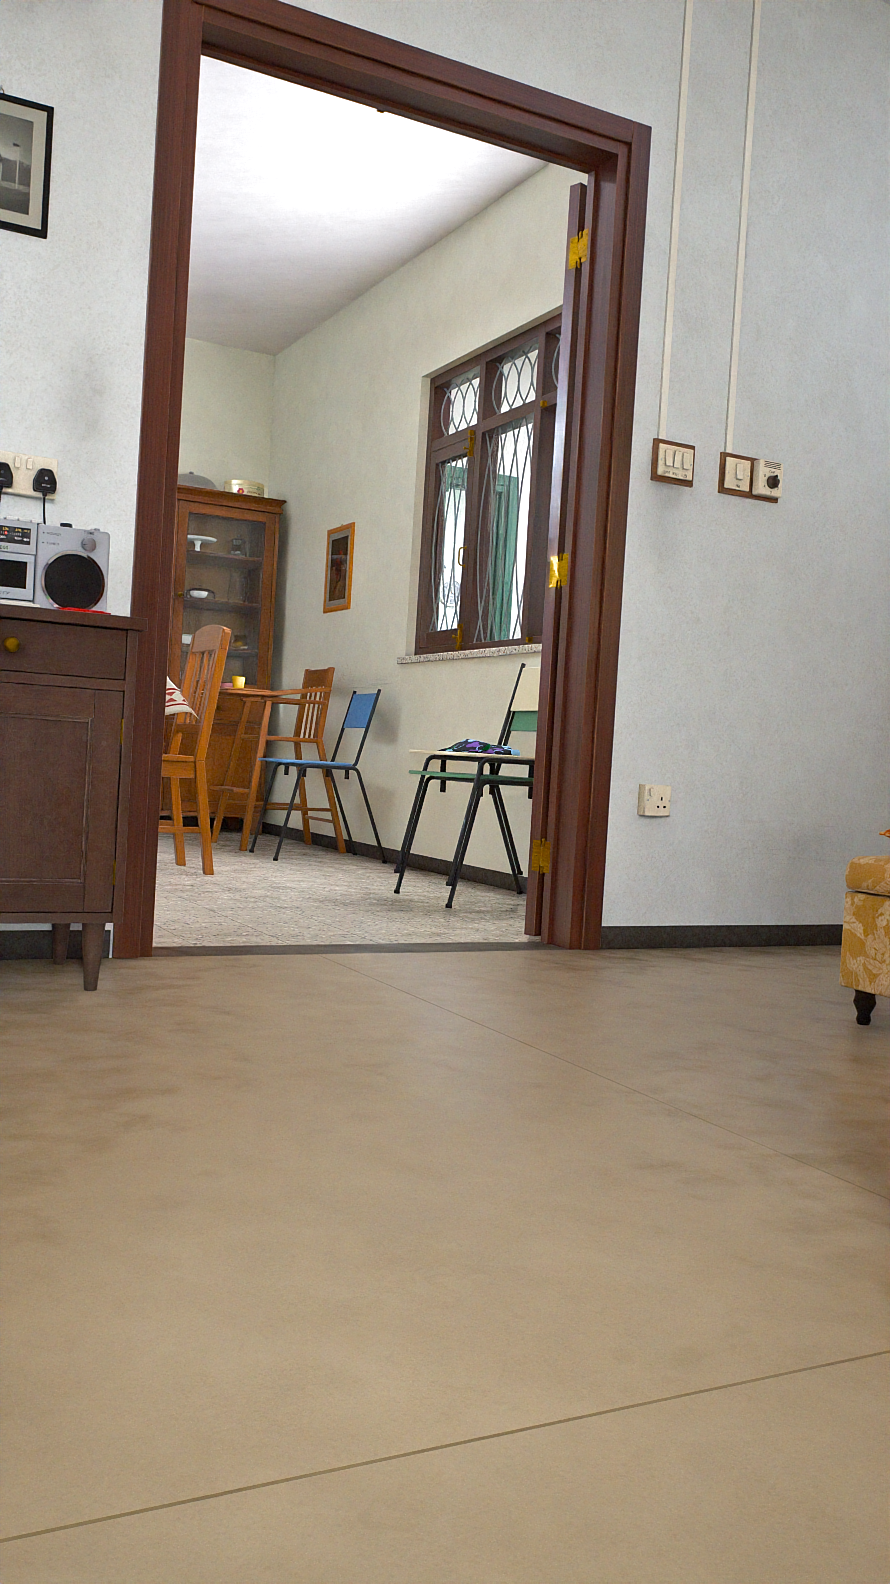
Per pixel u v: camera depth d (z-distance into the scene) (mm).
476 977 3046
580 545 3626
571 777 3618
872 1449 996
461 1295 1236
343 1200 1478
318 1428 978
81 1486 884
